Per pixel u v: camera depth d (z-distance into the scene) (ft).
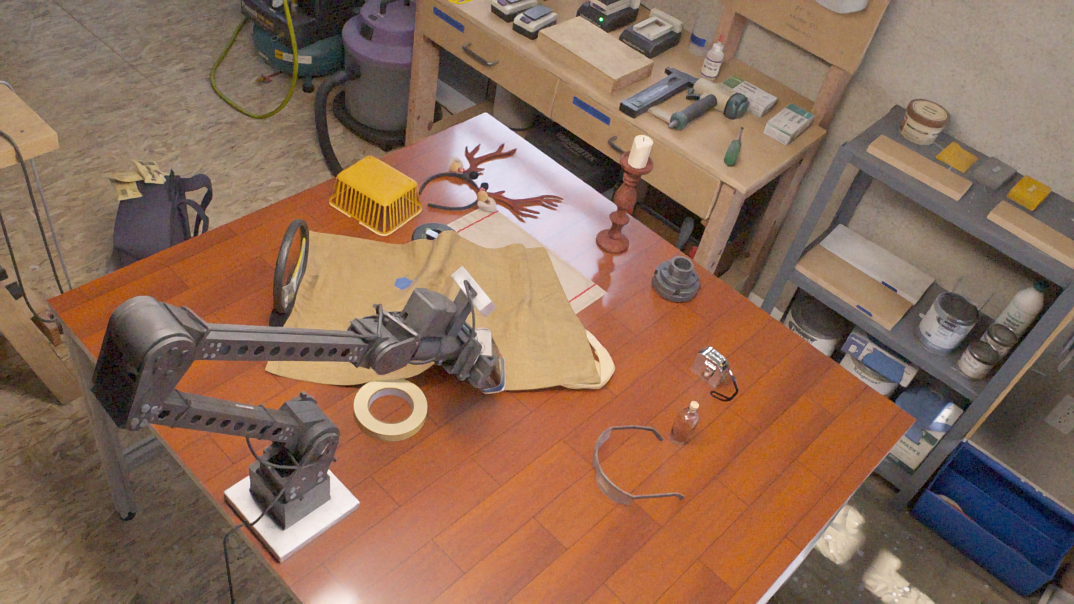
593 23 8.551
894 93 7.859
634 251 6.739
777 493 5.394
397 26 10.160
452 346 4.775
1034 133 7.235
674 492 5.279
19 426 7.629
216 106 11.161
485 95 11.429
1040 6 6.804
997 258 7.899
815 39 7.633
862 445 5.766
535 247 6.586
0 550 6.865
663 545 5.018
